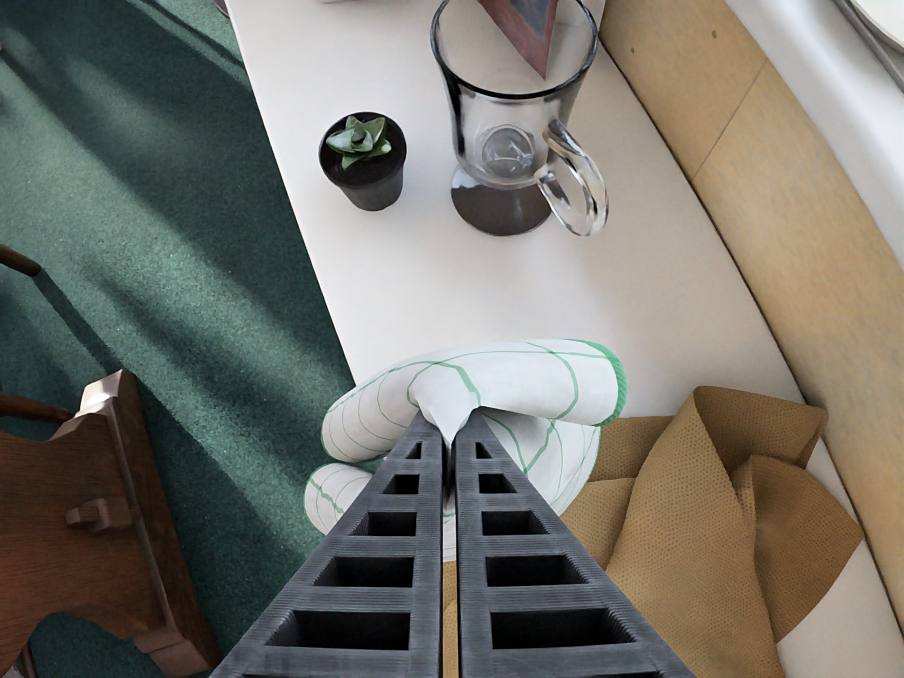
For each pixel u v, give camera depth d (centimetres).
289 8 44.5
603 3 38.3
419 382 10.7
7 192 124.7
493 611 6.0
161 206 120.2
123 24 134.6
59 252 119.5
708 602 31.2
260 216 117.9
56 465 78.2
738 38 27.9
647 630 5.6
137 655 98.7
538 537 7.0
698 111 34.6
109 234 119.5
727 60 29.7
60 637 99.9
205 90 126.8
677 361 36.0
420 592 6.2
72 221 121.1
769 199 31.5
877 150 18.9
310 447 106.3
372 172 35.2
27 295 117.6
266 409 108.4
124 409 101.8
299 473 105.3
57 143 126.8
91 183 123.1
